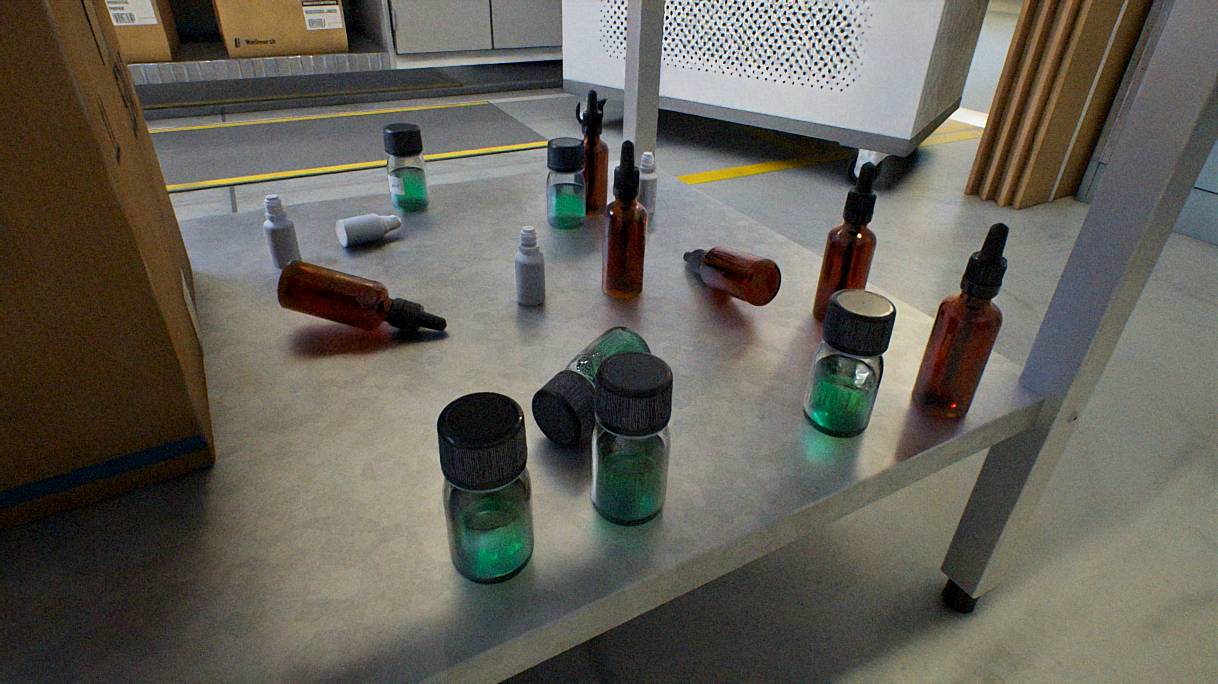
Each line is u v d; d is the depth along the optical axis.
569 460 0.392
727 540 0.344
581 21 1.756
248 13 1.870
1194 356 0.953
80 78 0.280
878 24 1.351
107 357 0.324
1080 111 1.401
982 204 1.479
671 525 0.351
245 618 0.298
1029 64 1.351
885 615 0.574
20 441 0.320
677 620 0.564
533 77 2.371
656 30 0.822
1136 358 0.944
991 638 0.558
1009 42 3.897
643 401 0.307
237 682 0.273
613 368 0.322
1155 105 0.368
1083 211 1.459
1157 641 0.560
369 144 1.726
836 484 0.381
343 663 0.281
